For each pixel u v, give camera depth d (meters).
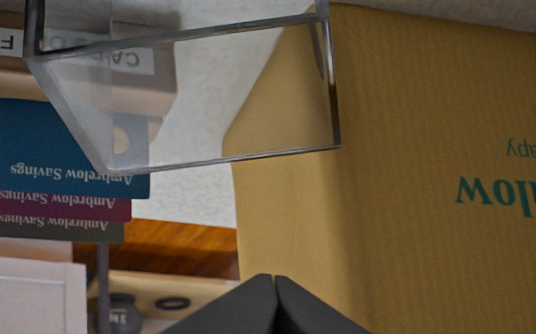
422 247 0.315
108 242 0.392
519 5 0.362
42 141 0.345
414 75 0.348
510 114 0.355
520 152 0.348
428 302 0.306
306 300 0.106
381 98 0.336
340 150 0.322
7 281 2.341
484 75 0.360
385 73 0.343
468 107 0.350
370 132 0.327
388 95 0.339
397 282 0.304
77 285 2.421
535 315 0.318
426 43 0.355
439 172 0.331
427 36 0.357
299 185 0.351
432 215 0.322
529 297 0.320
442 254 0.317
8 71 0.324
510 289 0.319
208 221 0.541
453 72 0.355
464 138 0.342
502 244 0.326
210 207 0.522
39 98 0.342
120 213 0.373
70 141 0.349
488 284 0.317
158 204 0.512
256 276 0.116
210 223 0.544
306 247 0.340
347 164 0.319
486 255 0.322
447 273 0.314
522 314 0.316
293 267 0.351
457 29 0.364
